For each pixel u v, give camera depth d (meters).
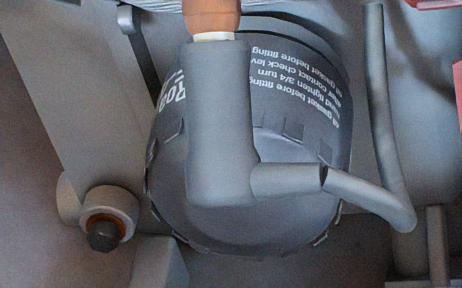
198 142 0.350
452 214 0.661
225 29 0.352
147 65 0.484
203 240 0.452
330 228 0.641
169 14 0.459
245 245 0.447
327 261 0.625
